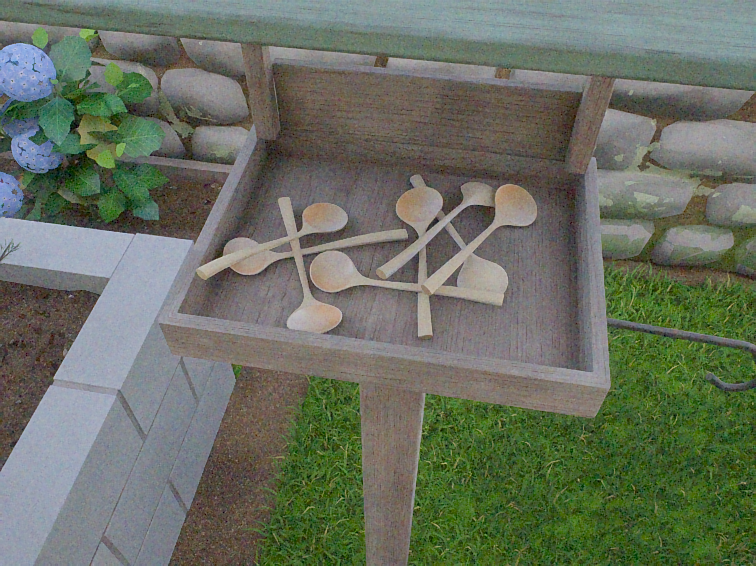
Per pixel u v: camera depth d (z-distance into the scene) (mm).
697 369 1840
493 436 1716
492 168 654
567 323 548
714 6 294
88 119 1623
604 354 488
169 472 1443
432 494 1616
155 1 263
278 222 626
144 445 1300
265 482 1650
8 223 1439
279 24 253
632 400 1784
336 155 676
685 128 1713
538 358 525
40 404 1148
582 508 1573
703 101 1633
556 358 525
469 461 1655
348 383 1821
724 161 1740
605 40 243
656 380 1801
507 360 485
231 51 1750
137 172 1767
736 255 2010
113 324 1259
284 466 1677
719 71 235
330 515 1554
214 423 1691
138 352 1219
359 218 629
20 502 1035
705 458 1672
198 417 1571
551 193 651
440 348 532
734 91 1607
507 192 629
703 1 301
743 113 1672
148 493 1347
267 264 583
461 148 642
